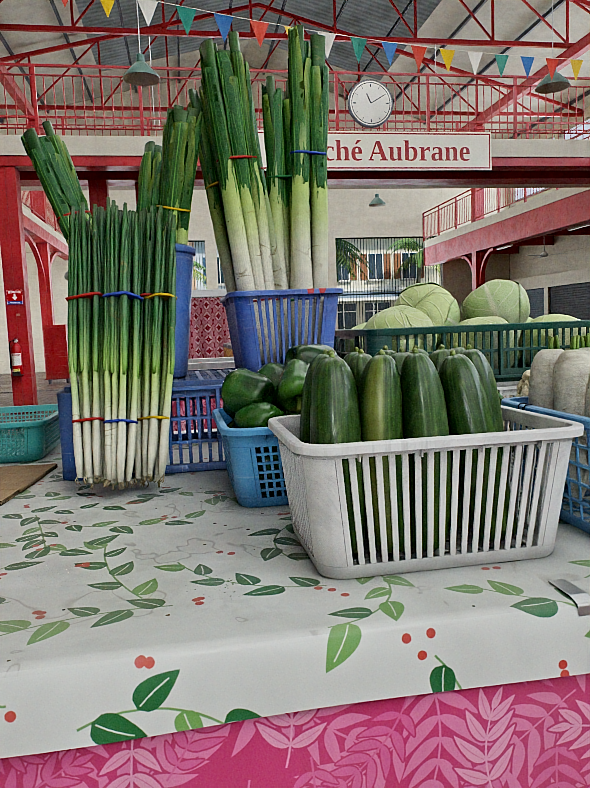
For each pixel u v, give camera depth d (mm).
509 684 616
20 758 545
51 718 534
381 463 670
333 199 23671
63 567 762
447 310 1549
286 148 1513
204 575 719
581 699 628
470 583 668
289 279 1520
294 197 1302
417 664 587
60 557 797
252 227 1305
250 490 974
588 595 625
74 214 1183
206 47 1234
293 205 1307
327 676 574
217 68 1252
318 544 691
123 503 1041
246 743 574
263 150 10450
